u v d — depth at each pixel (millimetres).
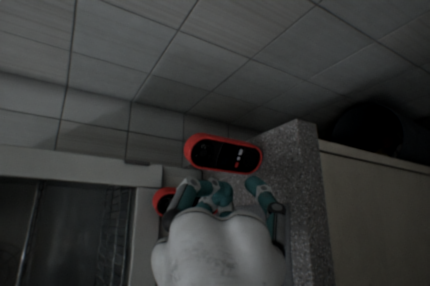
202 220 182
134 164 461
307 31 565
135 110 896
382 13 516
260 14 521
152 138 901
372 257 417
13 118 709
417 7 502
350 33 570
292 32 569
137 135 877
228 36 583
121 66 697
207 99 876
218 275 161
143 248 432
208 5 500
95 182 422
